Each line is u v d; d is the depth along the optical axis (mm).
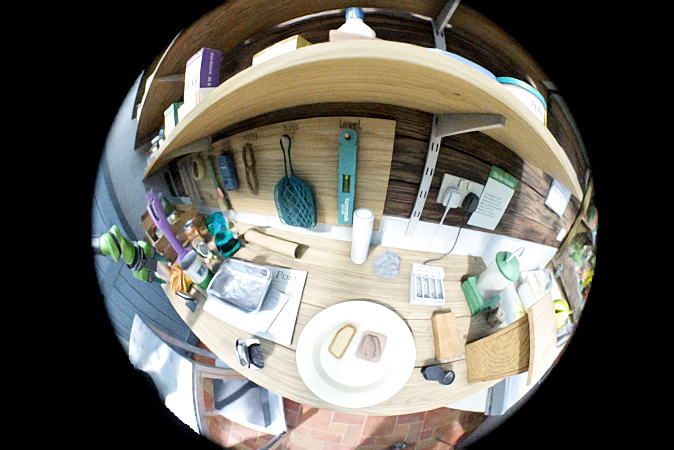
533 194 209
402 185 360
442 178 318
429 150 275
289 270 376
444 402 89
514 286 292
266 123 309
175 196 663
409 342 219
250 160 373
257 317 255
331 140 308
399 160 321
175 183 560
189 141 223
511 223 311
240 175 414
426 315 278
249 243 458
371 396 135
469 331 215
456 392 98
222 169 365
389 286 352
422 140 296
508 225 321
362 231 333
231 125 313
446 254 414
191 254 271
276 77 78
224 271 311
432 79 66
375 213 411
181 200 661
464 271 366
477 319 233
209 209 612
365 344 229
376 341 234
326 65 69
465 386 100
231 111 147
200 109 81
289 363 195
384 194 369
